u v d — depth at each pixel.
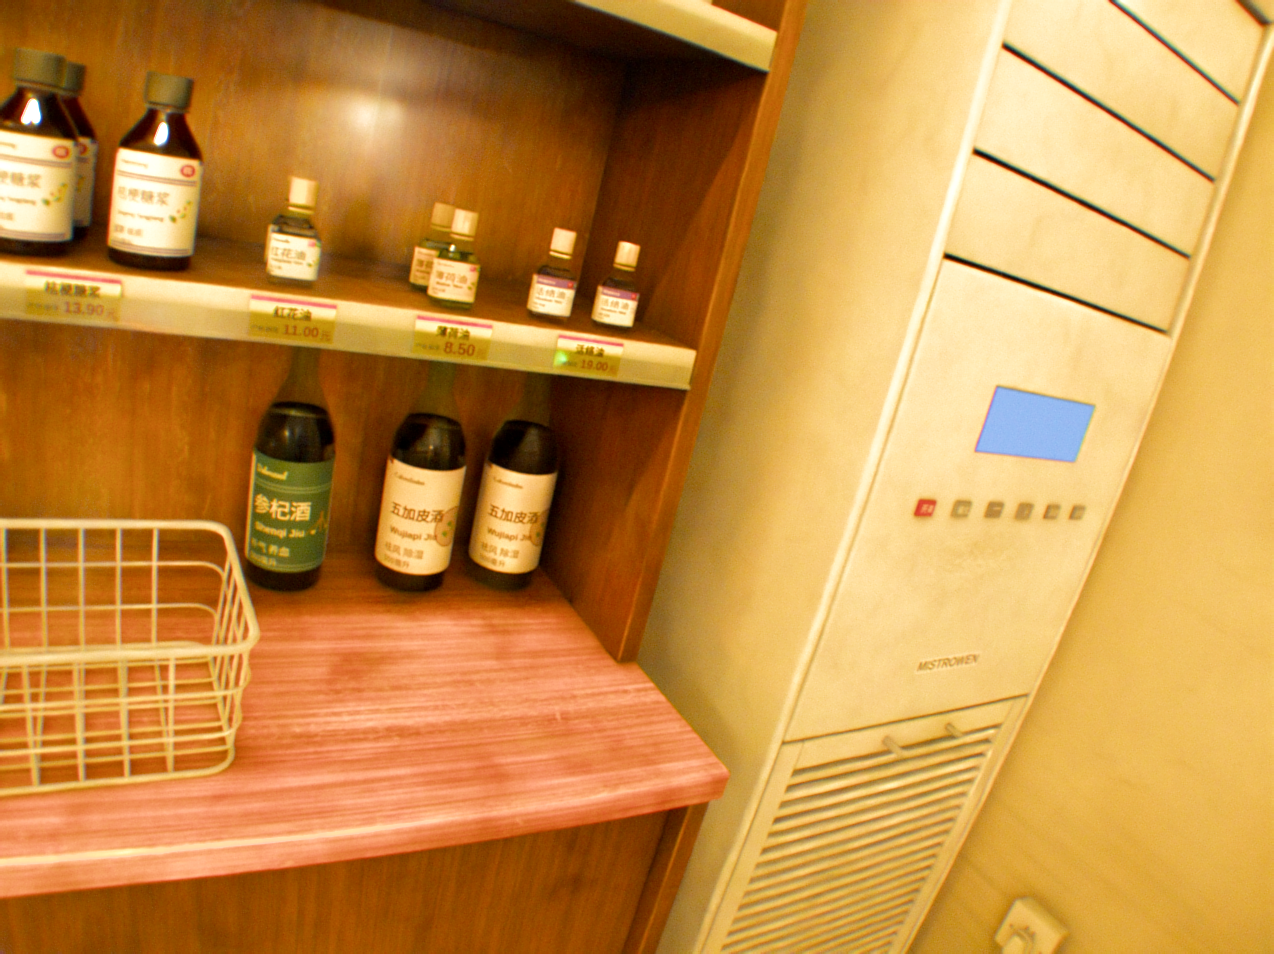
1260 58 0.861
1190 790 0.977
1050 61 0.708
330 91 0.721
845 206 0.809
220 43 0.662
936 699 0.988
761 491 0.903
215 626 0.625
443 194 0.808
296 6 0.679
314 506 0.749
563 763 0.635
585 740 0.670
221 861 0.475
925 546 0.858
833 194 0.824
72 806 0.459
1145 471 1.068
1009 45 0.679
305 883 0.552
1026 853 1.179
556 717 0.691
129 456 0.754
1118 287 0.880
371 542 0.911
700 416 0.735
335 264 0.716
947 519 0.859
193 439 0.779
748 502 0.921
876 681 0.909
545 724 0.678
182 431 0.771
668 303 0.753
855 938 1.178
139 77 0.641
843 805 0.995
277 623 0.717
